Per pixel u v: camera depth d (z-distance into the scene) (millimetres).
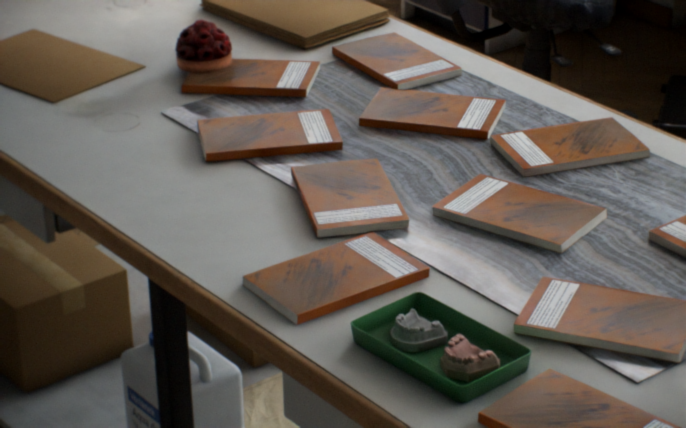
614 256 2374
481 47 5456
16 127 2763
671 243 2385
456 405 2039
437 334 2146
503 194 2514
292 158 2657
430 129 2742
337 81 2941
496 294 2275
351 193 2513
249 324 2208
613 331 2162
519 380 2090
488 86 2925
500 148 2673
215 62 2935
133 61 3025
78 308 3249
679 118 4564
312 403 2212
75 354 3284
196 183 2581
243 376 3301
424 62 2984
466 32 4309
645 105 5041
